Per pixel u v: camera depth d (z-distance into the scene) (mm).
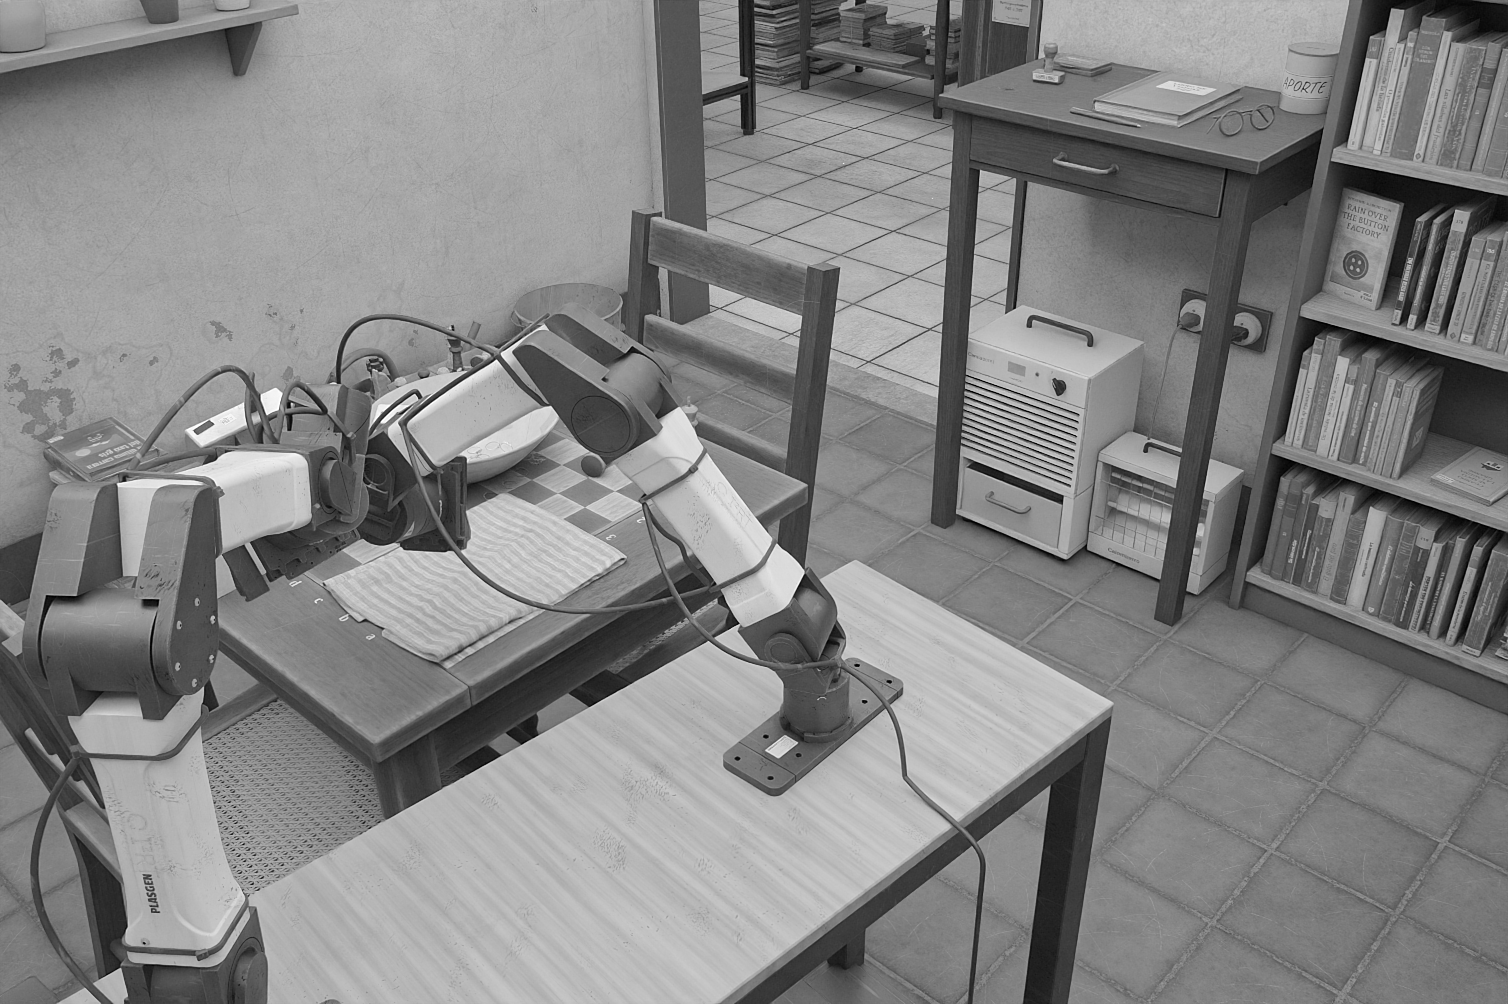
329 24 2958
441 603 1545
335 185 3102
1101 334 2860
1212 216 2329
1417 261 2303
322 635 1517
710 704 1353
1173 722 2492
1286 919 2101
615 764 1282
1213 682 2586
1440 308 2294
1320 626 2683
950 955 2054
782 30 6166
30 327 2710
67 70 2598
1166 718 2501
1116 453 2820
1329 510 2567
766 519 1733
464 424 1237
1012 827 2276
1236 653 2659
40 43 2438
